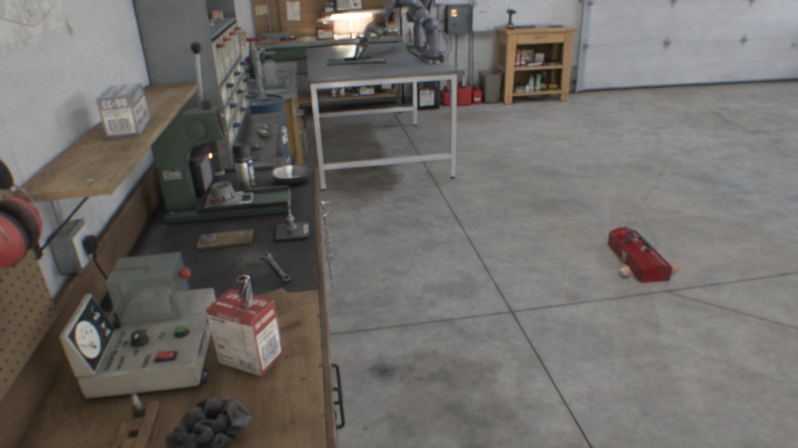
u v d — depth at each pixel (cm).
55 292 126.5
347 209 410.2
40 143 125.9
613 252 339.1
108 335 117.6
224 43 247.0
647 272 303.6
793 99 675.4
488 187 440.0
